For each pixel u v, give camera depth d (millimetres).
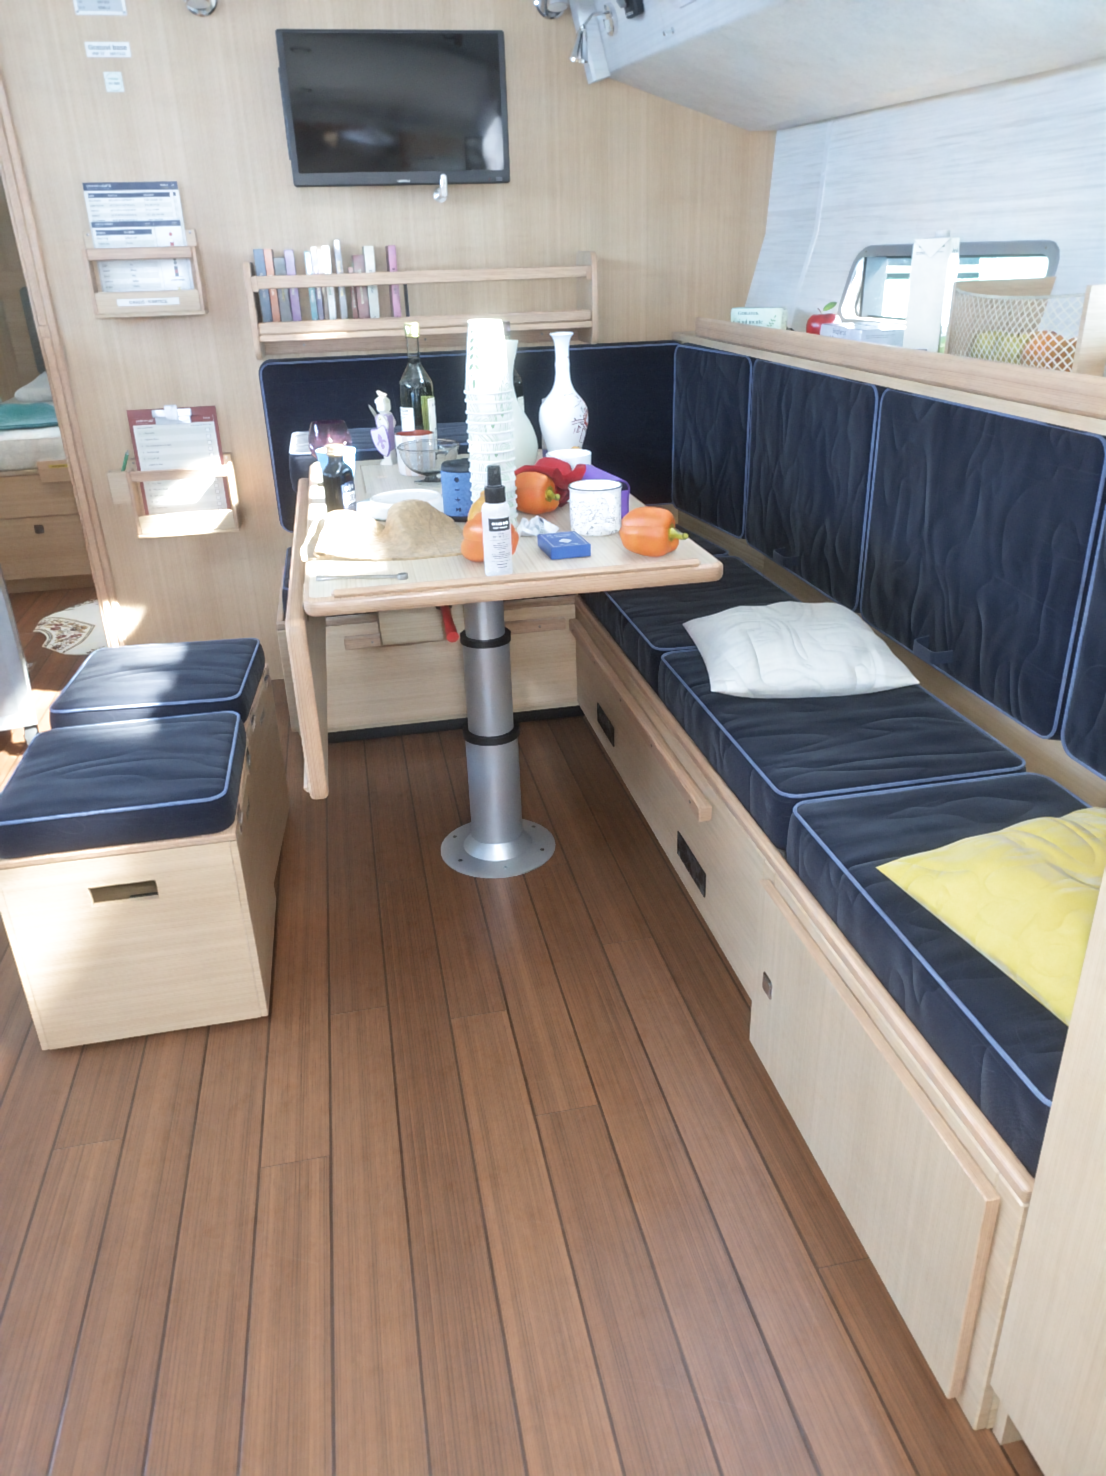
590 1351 1226
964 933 1148
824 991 1349
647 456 3089
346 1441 1143
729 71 2365
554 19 2655
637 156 2826
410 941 1967
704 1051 1675
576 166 2807
